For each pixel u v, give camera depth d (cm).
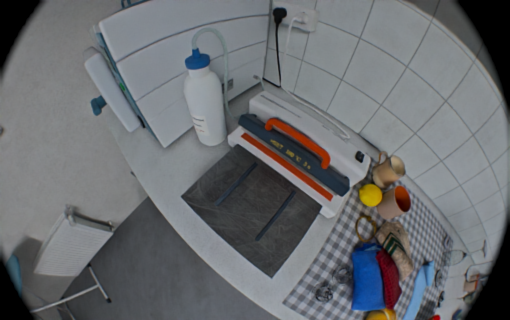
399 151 40.0
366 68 32.6
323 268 28.9
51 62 21.8
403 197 31.3
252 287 27.1
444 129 23.0
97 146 63.7
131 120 37.5
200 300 86.7
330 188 28.4
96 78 22.4
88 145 58.2
